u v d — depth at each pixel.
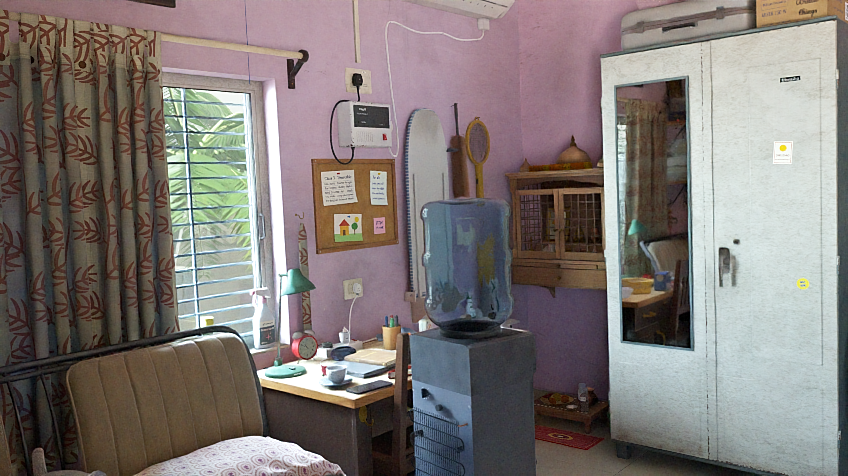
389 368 2.763
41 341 2.215
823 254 2.862
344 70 3.306
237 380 2.444
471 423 2.017
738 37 3.007
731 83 3.040
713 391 3.188
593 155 4.107
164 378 2.272
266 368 2.879
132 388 2.196
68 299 2.338
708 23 3.192
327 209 3.224
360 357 2.844
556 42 4.204
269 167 3.084
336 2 3.265
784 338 2.978
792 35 2.873
